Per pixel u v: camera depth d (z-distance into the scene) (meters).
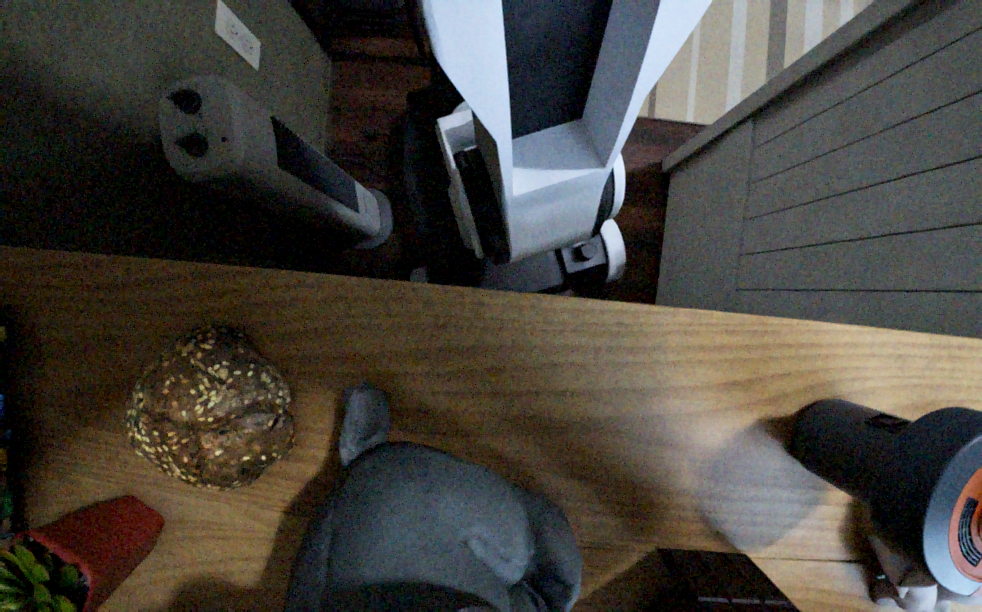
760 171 0.566
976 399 0.197
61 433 0.224
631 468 0.209
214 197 0.593
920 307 0.319
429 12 0.123
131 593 0.232
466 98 0.159
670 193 0.881
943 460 0.119
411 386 0.211
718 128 0.674
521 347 0.206
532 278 0.766
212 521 0.224
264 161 0.437
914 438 0.132
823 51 0.434
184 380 0.182
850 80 0.406
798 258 0.478
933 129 0.312
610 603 0.217
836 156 0.425
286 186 0.498
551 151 0.253
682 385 0.204
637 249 0.938
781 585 0.212
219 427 0.183
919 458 0.127
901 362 0.197
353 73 0.932
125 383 0.219
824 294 0.432
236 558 0.226
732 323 0.200
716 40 0.880
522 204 0.265
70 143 0.369
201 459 0.183
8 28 0.299
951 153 0.296
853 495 0.166
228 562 0.226
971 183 0.279
